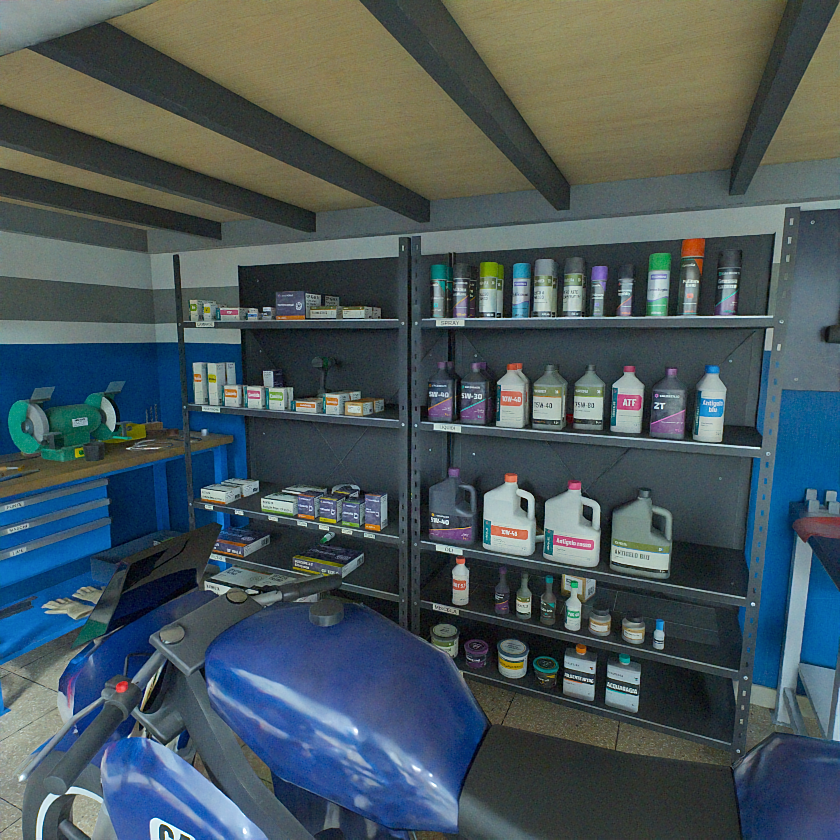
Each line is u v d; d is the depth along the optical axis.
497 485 2.486
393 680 0.760
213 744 0.825
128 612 2.857
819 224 1.873
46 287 2.696
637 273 2.128
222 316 2.476
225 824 0.766
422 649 0.839
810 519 1.778
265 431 3.006
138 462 2.525
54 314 2.740
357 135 1.609
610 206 2.090
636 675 1.915
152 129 1.569
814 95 1.328
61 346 2.781
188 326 2.538
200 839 0.775
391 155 1.787
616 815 0.670
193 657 0.867
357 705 0.721
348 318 2.205
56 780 0.653
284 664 0.761
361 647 0.804
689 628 2.006
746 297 1.989
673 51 1.126
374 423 2.193
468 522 2.110
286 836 0.741
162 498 3.289
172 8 0.985
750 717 2.092
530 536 2.023
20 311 2.597
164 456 2.653
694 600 2.202
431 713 0.748
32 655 2.472
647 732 2.010
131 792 0.831
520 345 2.356
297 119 1.491
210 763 0.832
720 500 2.114
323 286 2.727
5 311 2.539
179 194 1.942
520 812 0.671
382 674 0.766
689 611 2.130
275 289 2.851
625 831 0.647
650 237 2.110
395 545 2.755
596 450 2.283
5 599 2.620
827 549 1.563
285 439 2.955
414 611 2.228
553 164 1.841
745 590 1.765
